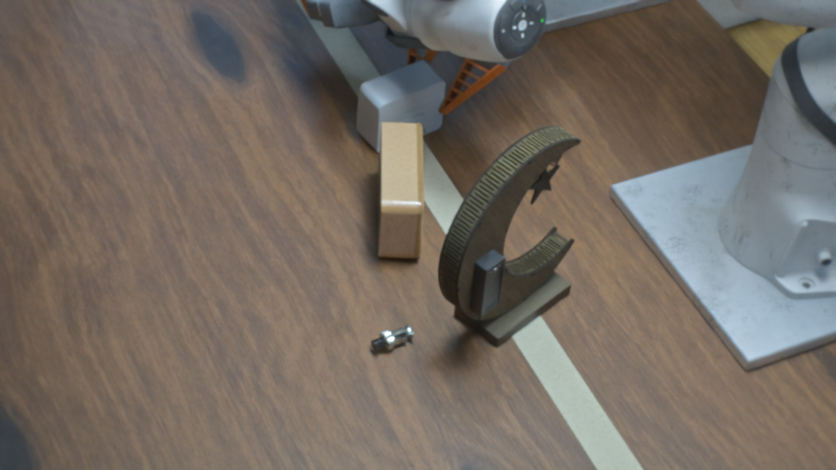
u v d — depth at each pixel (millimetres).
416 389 1611
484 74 1963
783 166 1653
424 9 1721
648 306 1708
